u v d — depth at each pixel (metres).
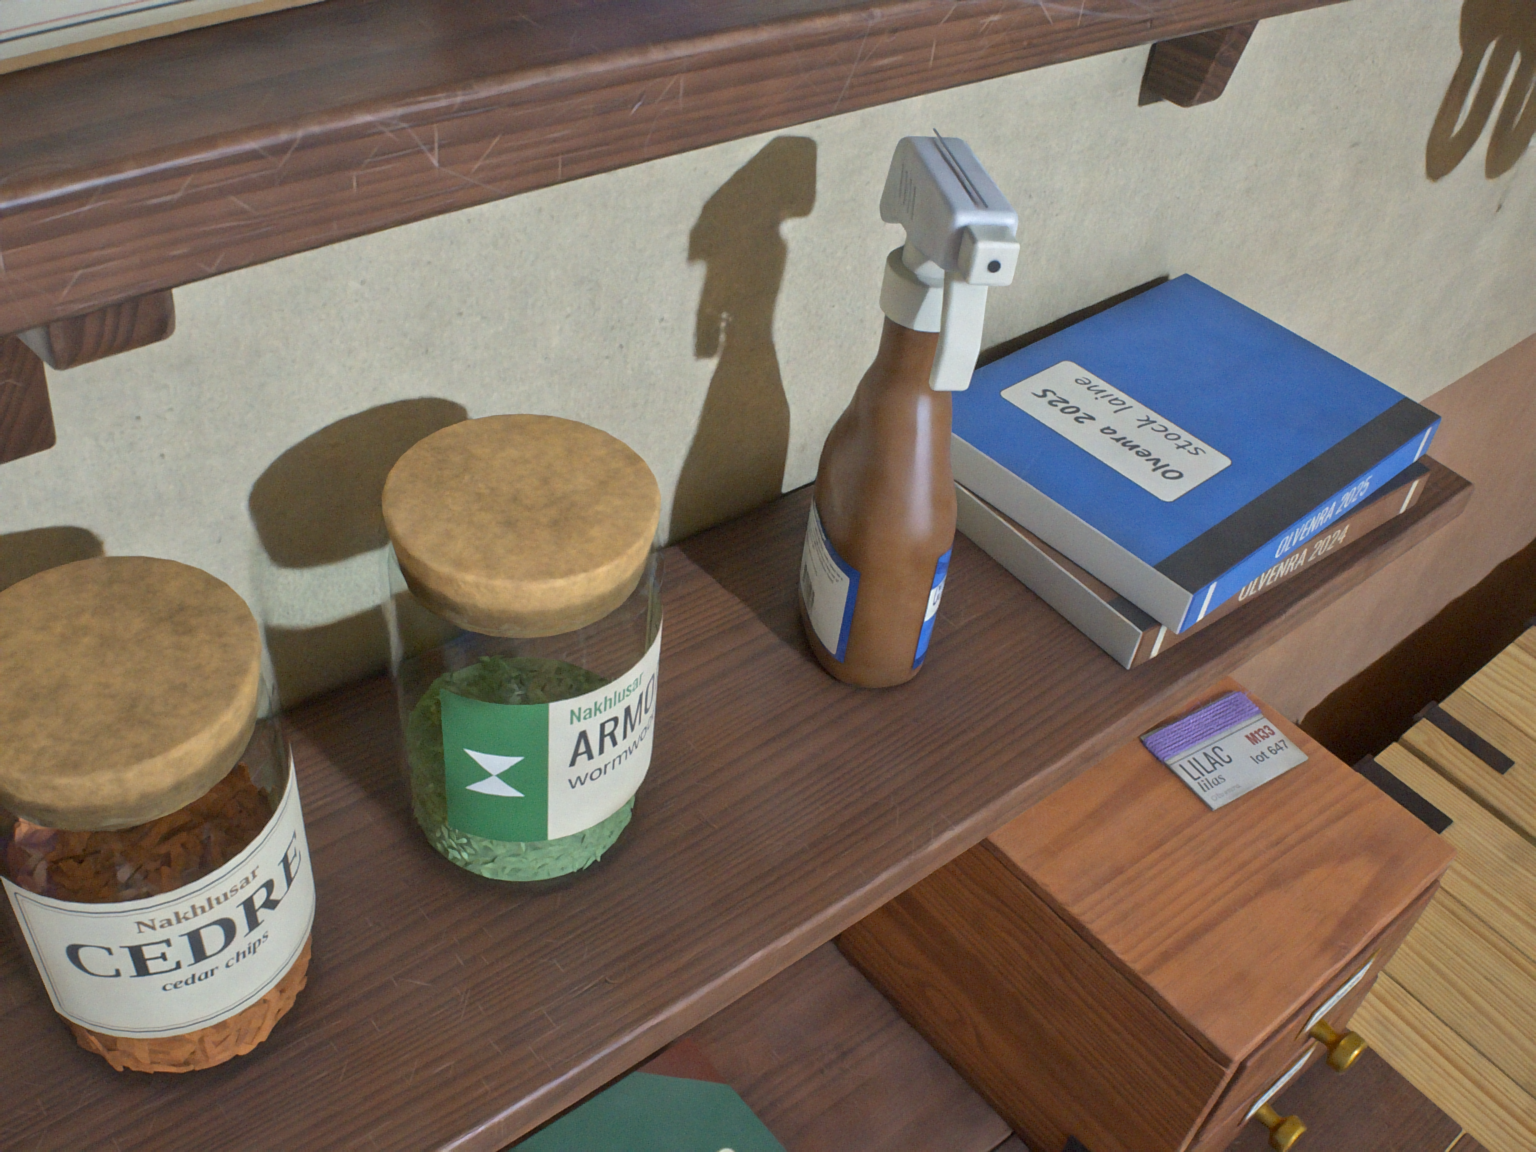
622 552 0.442
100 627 0.394
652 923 0.522
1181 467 0.688
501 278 0.529
